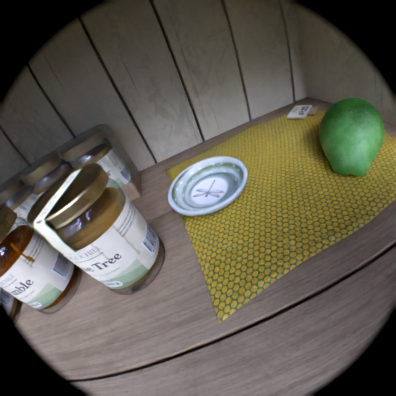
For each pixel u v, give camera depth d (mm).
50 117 269
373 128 168
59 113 271
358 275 122
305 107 312
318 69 295
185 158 334
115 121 301
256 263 156
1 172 287
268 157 252
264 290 140
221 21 254
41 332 171
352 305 111
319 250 143
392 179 160
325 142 201
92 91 267
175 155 357
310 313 118
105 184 134
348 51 221
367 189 162
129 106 294
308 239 153
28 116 258
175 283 169
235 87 318
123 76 268
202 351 123
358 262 128
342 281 124
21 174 263
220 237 186
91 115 286
